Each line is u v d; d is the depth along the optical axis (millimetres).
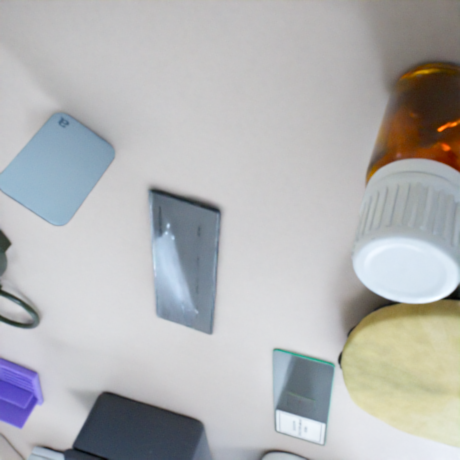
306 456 307
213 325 243
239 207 186
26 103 184
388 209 103
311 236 185
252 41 142
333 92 145
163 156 181
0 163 211
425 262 102
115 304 257
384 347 190
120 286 245
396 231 100
